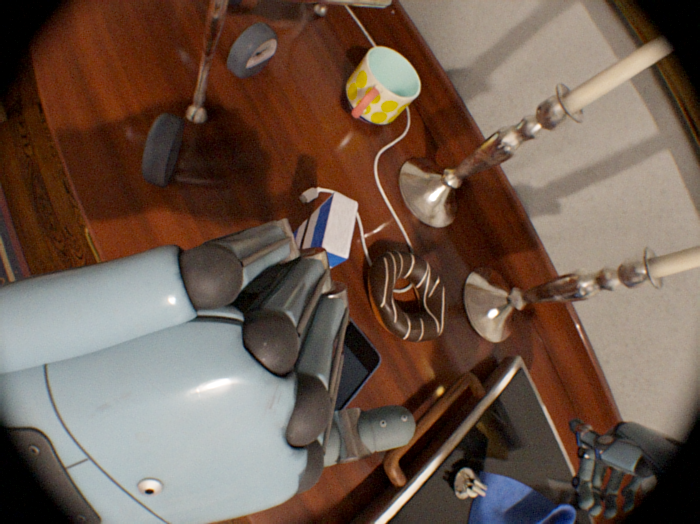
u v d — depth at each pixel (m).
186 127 0.344
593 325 0.490
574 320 0.472
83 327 0.064
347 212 0.278
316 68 0.458
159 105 0.336
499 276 0.505
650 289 0.407
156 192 0.312
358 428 0.130
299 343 0.091
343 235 0.270
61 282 0.066
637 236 0.399
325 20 0.497
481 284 0.473
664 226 0.369
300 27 0.467
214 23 0.242
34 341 0.062
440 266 0.463
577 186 0.435
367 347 0.362
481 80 0.476
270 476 0.082
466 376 0.395
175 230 0.311
